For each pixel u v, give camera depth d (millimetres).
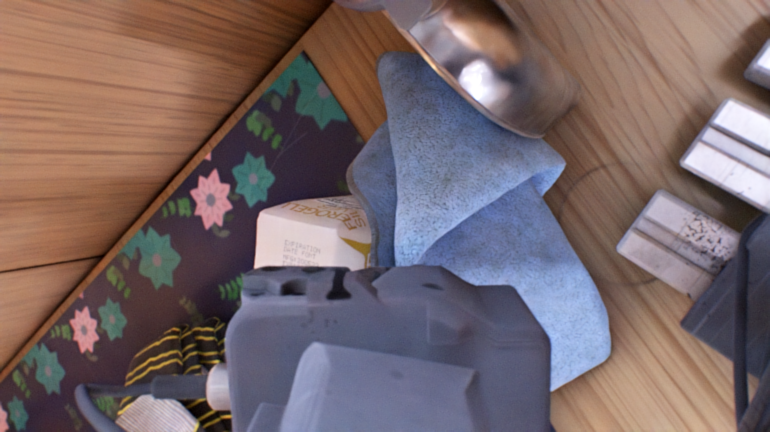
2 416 537
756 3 220
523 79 176
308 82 327
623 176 249
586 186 257
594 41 250
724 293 202
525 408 106
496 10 169
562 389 270
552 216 247
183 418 328
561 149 261
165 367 355
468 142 221
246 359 106
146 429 333
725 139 208
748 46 222
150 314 415
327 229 202
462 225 230
